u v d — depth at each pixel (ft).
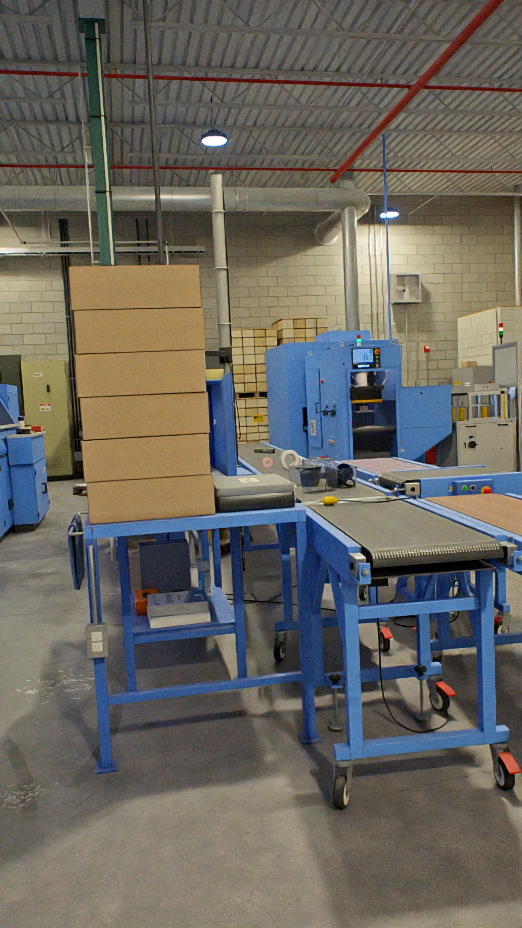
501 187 48.718
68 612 15.341
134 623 11.205
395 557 6.798
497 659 11.428
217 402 12.301
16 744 9.321
